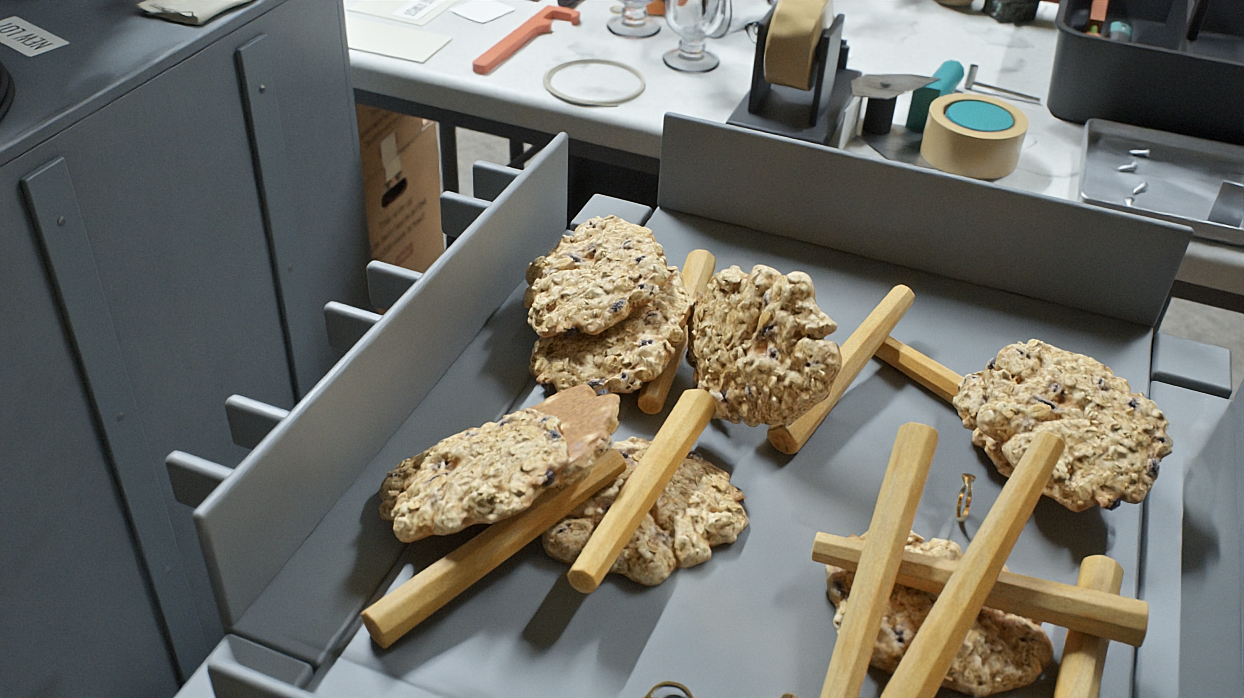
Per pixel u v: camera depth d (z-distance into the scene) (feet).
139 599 4.006
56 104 3.149
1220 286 3.760
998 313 2.462
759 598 1.827
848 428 2.152
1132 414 1.979
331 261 4.603
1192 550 1.948
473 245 2.183
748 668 1.721
